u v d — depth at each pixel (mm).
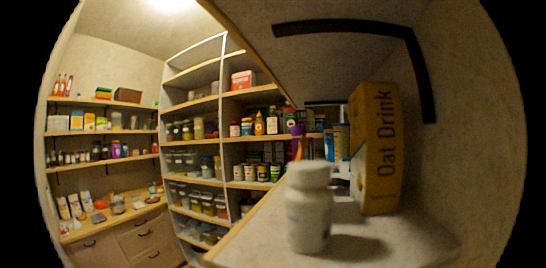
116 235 558
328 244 134
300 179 127
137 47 1007
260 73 1255
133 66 1090
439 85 109
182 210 1121
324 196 125
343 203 238
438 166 127
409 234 114
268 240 154
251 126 962
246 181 985
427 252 74
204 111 1336
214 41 987
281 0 124
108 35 513
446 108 105
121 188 1021
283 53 259
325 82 422
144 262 721
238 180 997
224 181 965
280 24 169
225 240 150
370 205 179
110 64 749
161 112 1103
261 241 152
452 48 62
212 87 1011
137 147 1303
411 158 201
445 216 96
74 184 396
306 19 160
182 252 1234
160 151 1139
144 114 1392
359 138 207
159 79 1555
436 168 131
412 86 176
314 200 122
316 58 278
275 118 902
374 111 172
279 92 959
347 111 751
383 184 173
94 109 677
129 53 967
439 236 84
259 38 205
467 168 71
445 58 81
